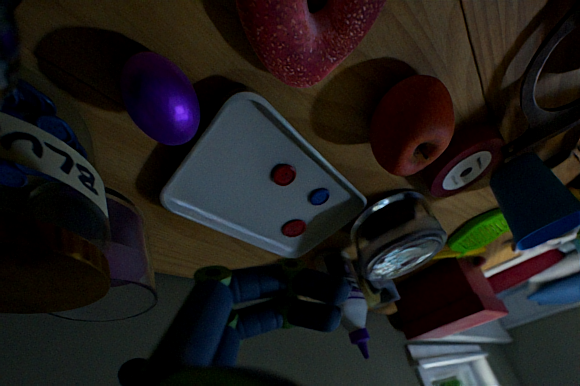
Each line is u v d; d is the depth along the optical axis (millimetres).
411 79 225
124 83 171
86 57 179
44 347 281
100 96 197
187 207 286
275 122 235
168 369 82
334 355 623
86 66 183
